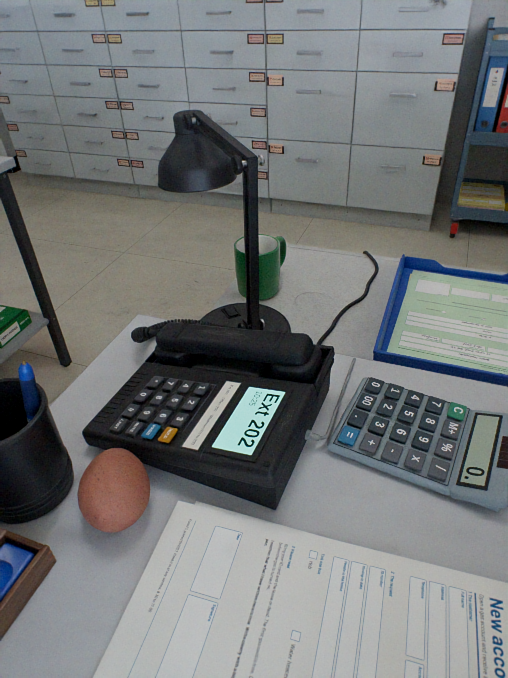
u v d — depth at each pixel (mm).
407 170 2384
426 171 2356
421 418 489
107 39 2546
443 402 504
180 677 332
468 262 2278
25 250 1516
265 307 850
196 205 2939
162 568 393
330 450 476
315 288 925
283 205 2759
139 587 382
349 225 2637
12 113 3012
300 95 2360
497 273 940
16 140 3121
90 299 2163
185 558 398
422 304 855
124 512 393
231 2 2235
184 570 391
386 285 923
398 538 409
